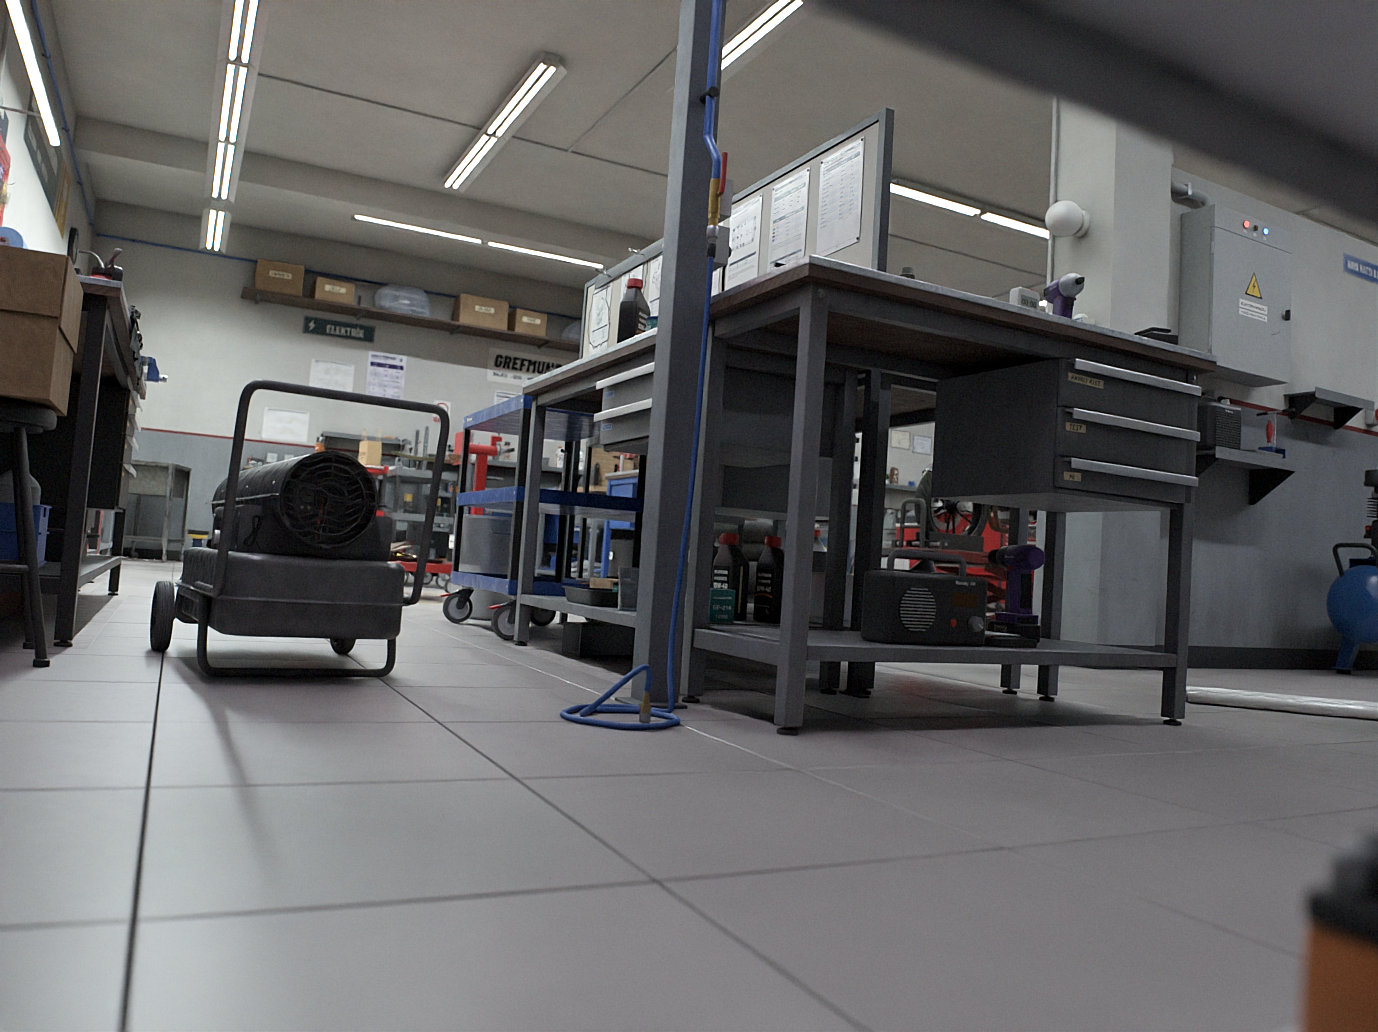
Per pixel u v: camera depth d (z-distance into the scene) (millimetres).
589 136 7200
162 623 2419
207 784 1202
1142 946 865
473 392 10769
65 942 710
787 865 1049
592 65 6141
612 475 6990
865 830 1217
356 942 761
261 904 823
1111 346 2269
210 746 1418
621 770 1471
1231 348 4295
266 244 9848
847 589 3002
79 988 641
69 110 6911
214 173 7068
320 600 2084
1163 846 1220
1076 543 4142
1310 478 4821
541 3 5468
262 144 7697
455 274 10706
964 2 349
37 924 737
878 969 782
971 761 1740
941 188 7701
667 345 2207
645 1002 695
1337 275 4974
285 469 2096
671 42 5802
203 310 9576
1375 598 4361
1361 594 4411
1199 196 4407
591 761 1521
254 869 909
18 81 5067
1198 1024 708
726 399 2506
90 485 3711
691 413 2213
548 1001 685
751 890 959
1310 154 442
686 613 2276
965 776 1599
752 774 1509
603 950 784
